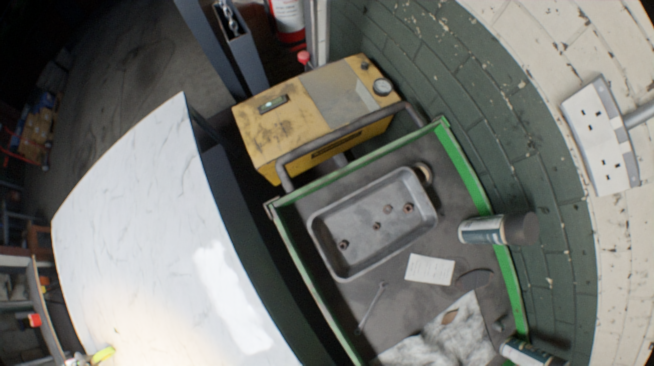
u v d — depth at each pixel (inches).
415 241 15.23
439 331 14.98
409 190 17.22
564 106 5.68
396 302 15.77
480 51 10.55
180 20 68.36
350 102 28.88
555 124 7.61
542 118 8.45
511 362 12.63
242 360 19.05
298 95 20.65
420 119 17.71
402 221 16.75
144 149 24.47
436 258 16.50
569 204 8.06
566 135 7.04
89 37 80.42
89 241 21.25
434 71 16.14
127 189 23.21
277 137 19.74
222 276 21.26
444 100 17.03
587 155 5.14
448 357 13.76
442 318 15.28
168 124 25.22
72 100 62.44
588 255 6.48
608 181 3.97
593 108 3.90
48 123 53.26
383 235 16.53
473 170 17.59
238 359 19.06
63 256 20.07
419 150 18.50
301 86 20.88
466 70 12.79
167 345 18.79
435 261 16.39
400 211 16.92
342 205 16.55
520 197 12.84
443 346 14.38
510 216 10.91
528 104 9.09
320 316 45.21
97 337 17.31
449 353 14.04
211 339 19.50
